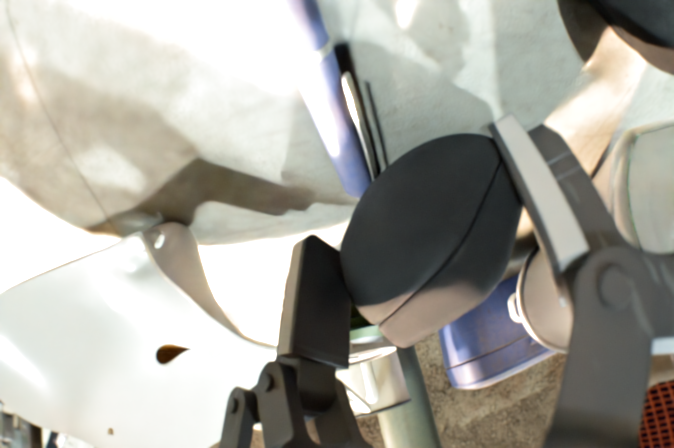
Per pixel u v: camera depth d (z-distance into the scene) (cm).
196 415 13.7
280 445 5.3
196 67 5.3
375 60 6.4
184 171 7.6
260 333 22.9
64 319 8.2
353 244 7.6
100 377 10.2
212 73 5.5
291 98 6.7
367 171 8.5
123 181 7.0
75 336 8.8
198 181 8.1
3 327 5.5
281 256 13.1
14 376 5.8
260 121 7.0
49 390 7.6
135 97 5.2
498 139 5.3
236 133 7.1
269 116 7.0
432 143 7.5
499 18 5.7
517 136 5.0
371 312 8.4
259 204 9.8
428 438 30.7
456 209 5.7
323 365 7.6
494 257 5.4
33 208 6.1
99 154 6.0
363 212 7.0
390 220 6.2
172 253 7.9
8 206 5.5
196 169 7.7
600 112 9.3
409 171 6.6
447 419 87.0
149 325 10.4
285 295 8.2
